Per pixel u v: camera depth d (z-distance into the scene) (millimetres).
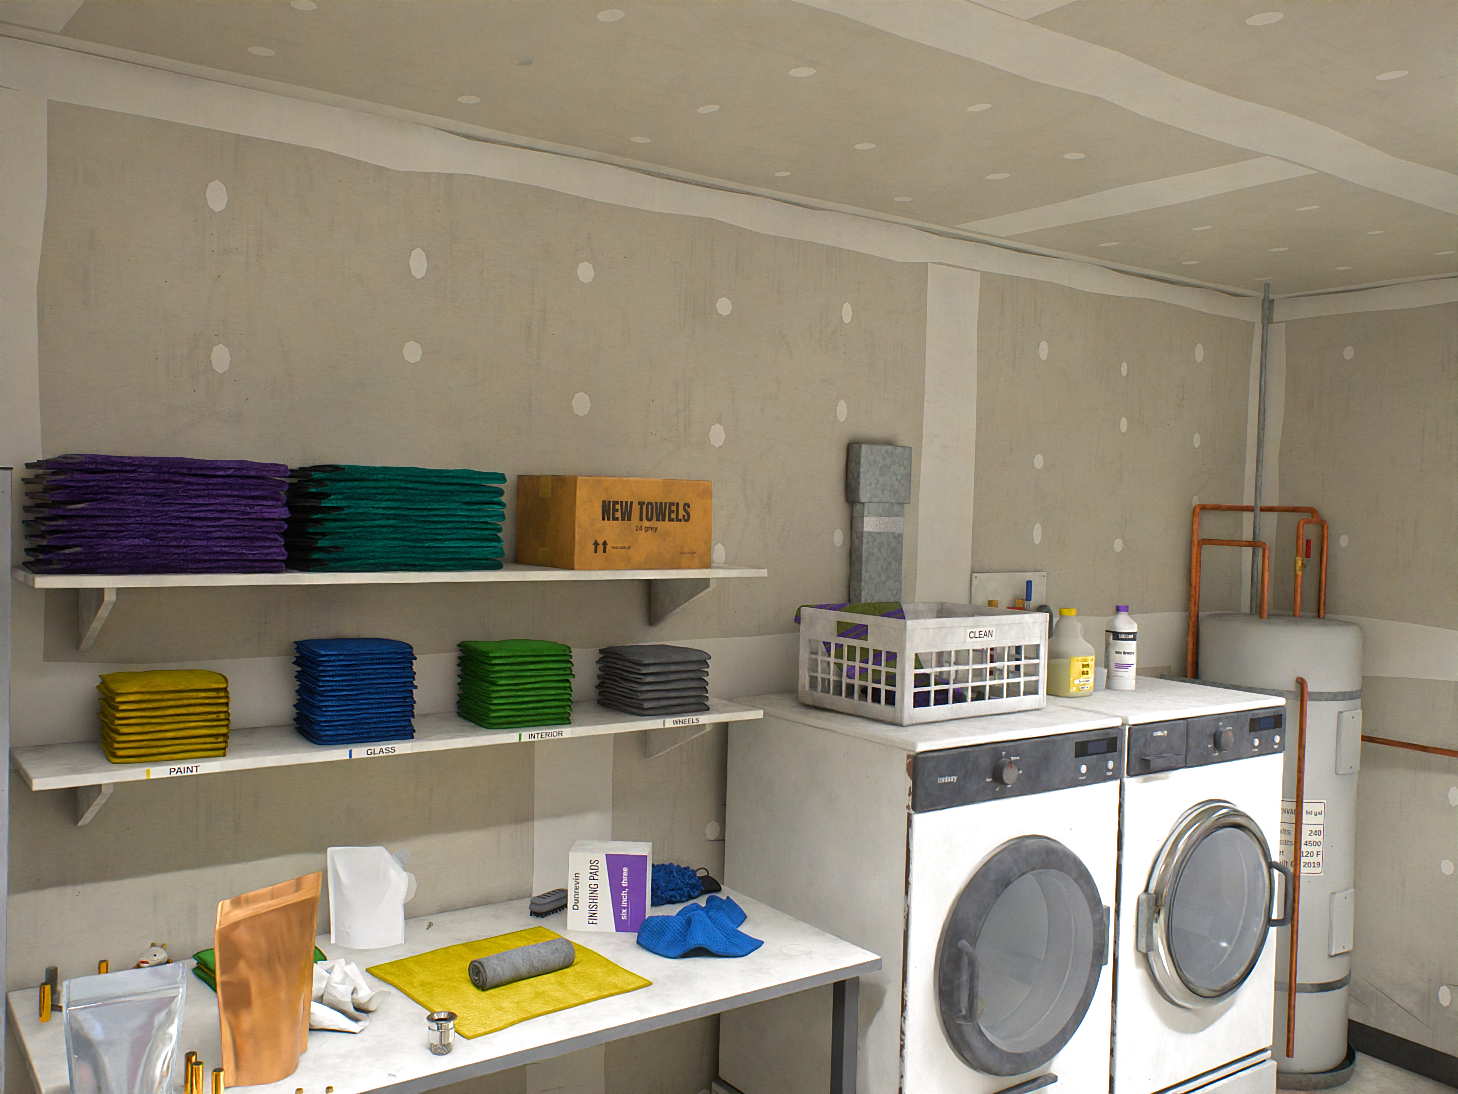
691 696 2872
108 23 2171
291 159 2551
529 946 2450
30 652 2317
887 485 3462
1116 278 4095
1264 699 3404
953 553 3712
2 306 2268
